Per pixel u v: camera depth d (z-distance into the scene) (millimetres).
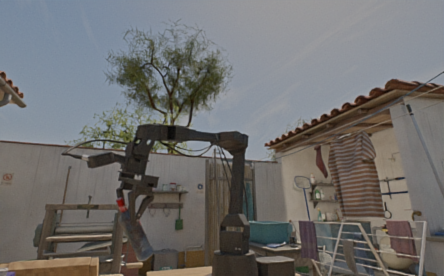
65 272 863
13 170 3240
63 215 3309
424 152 2711
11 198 3153
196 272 810
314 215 4819
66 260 864
